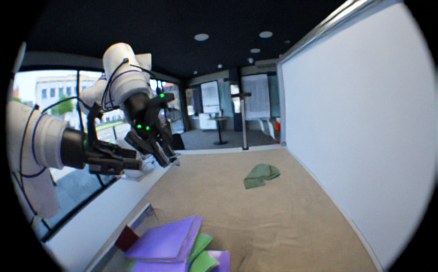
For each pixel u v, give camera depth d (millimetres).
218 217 415
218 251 254
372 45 127
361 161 245
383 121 156
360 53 189
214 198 532
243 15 1286
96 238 172
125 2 551
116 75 200
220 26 1572
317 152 551
